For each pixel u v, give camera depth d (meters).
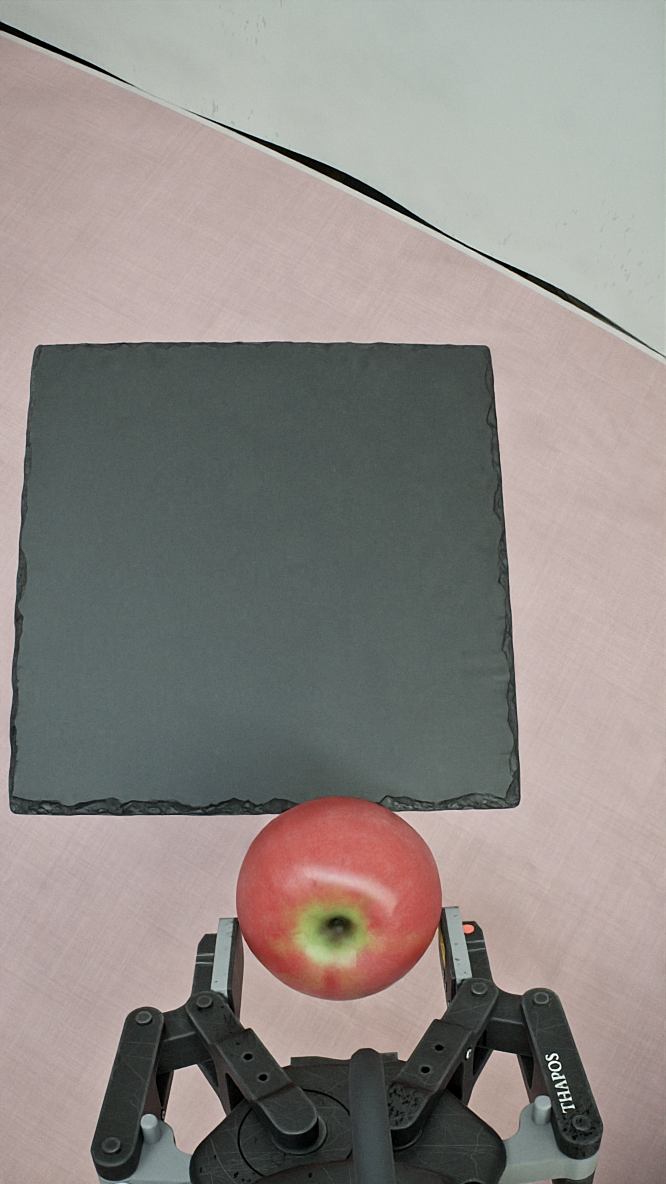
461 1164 0.234
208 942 0.325
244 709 0.481
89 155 0.560
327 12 0.450
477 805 0.480
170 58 0.532
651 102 0.398
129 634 0.487
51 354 0.520
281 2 0.456
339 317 0.542
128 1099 0.258
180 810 0.471
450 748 0.482
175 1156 0.248
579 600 0.510
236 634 0.490
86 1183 0.428
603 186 0.462
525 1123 0.252
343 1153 0.240
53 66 0.576
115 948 0.456
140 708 0.478
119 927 0.459
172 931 0.460
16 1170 0.427
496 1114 0.446
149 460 0.509
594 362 0.544
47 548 0.495
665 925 0.472
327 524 0.506
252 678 0.485
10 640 0.489
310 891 0.302
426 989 0.460
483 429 0.524
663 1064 0.455
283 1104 0.247
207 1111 0.440
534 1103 0.250
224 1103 0.281
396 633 0.494
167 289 0.540
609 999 0.462
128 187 0.555
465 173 0.503
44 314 0.533
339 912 0.306
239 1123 0.251
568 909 0.472
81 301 0.536
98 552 0.496
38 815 0.469
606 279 0.524
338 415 0.521
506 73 0.424
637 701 0.499
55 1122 0.434
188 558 0.498
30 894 0.460
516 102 0.438
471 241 0.553
